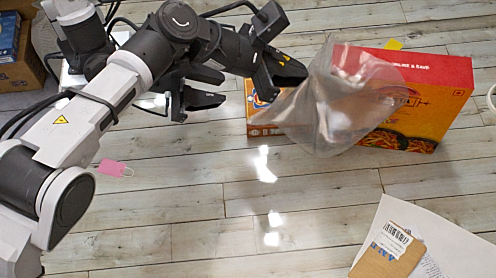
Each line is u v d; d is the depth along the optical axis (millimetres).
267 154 896
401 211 830
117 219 840
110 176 883
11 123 569
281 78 704
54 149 454
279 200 848
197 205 849
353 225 821
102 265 800
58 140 462
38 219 471
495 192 843
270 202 847
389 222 816
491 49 1006
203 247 810
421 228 814
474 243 798
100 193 867
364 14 1068
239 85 979
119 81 524
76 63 765
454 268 778
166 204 852
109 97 507
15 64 1896
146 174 883
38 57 2035
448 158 880
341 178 866
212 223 831
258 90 642
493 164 871
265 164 886
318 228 820
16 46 1897
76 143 462
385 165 877
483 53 1001
